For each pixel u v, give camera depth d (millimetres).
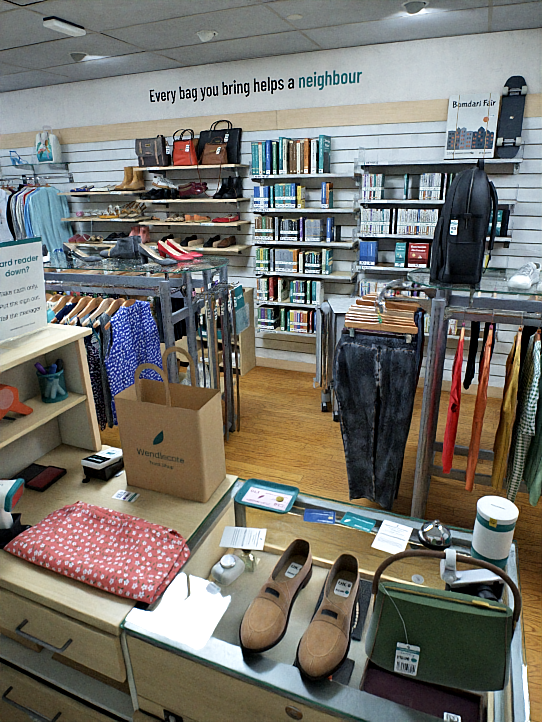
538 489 1971
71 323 2535
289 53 3811
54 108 4817
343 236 4118
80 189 4680
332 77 3750
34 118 4950
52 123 4885
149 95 4382
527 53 3227
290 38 3389
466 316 2250
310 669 879
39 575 1141
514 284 2040
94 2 2565
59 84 4703
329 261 4054
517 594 806
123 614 1035
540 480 1953
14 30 2983
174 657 982
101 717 1175
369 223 3816
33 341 1428
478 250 2092
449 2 2684
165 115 4388
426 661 842
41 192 4718
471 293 2210
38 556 1164
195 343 2876
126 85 4436
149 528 1226
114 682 1232
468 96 3378
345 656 922
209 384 3543
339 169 3947
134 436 1401
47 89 4775
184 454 1356
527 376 1971
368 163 3620
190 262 3270
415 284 3858
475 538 1144
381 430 2394
